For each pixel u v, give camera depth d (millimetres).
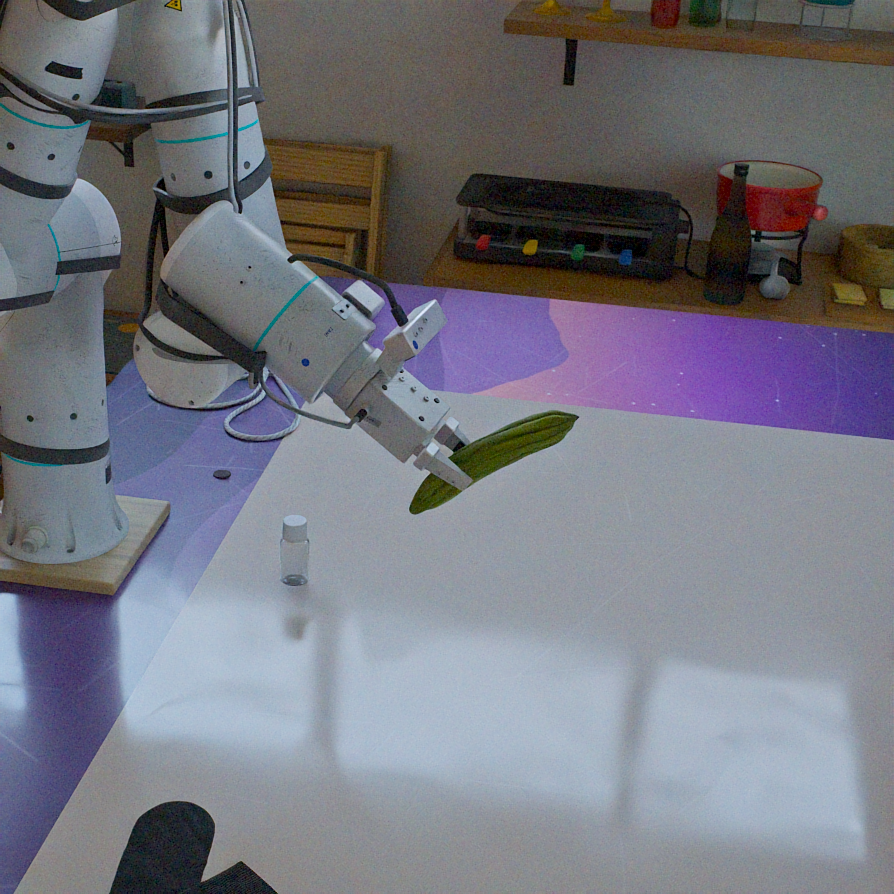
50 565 1692
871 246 3087
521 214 3040
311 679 1542
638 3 3066
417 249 3392
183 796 1364
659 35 2863
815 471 2048
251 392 2198
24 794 1359
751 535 1872
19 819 1328
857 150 3113
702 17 2975
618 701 1534
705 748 1469
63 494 1678
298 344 1330
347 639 1613
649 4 3062
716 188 2993
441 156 3286
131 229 3505
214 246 1326
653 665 1597
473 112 3230
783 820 1376
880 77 3040
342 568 1748
